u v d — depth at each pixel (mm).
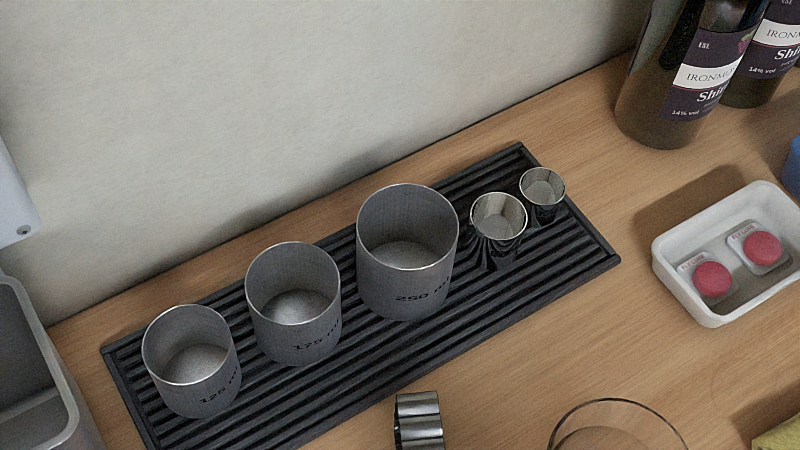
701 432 589
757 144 726
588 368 611
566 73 752
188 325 574
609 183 698
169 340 576
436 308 619
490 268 638
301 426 572
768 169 712
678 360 617
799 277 624
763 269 652
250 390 588
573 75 762
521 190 643
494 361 611
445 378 602
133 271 621
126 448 567
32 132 472
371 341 607
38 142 480
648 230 675
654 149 719
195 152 560
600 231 673
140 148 529
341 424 582
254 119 567
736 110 745
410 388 597
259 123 573
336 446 574
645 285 649
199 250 647
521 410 592
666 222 680
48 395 580
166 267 640
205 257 646
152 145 532
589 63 762
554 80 750
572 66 749
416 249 647
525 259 648
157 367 574
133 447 568
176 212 597
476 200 622
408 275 559
